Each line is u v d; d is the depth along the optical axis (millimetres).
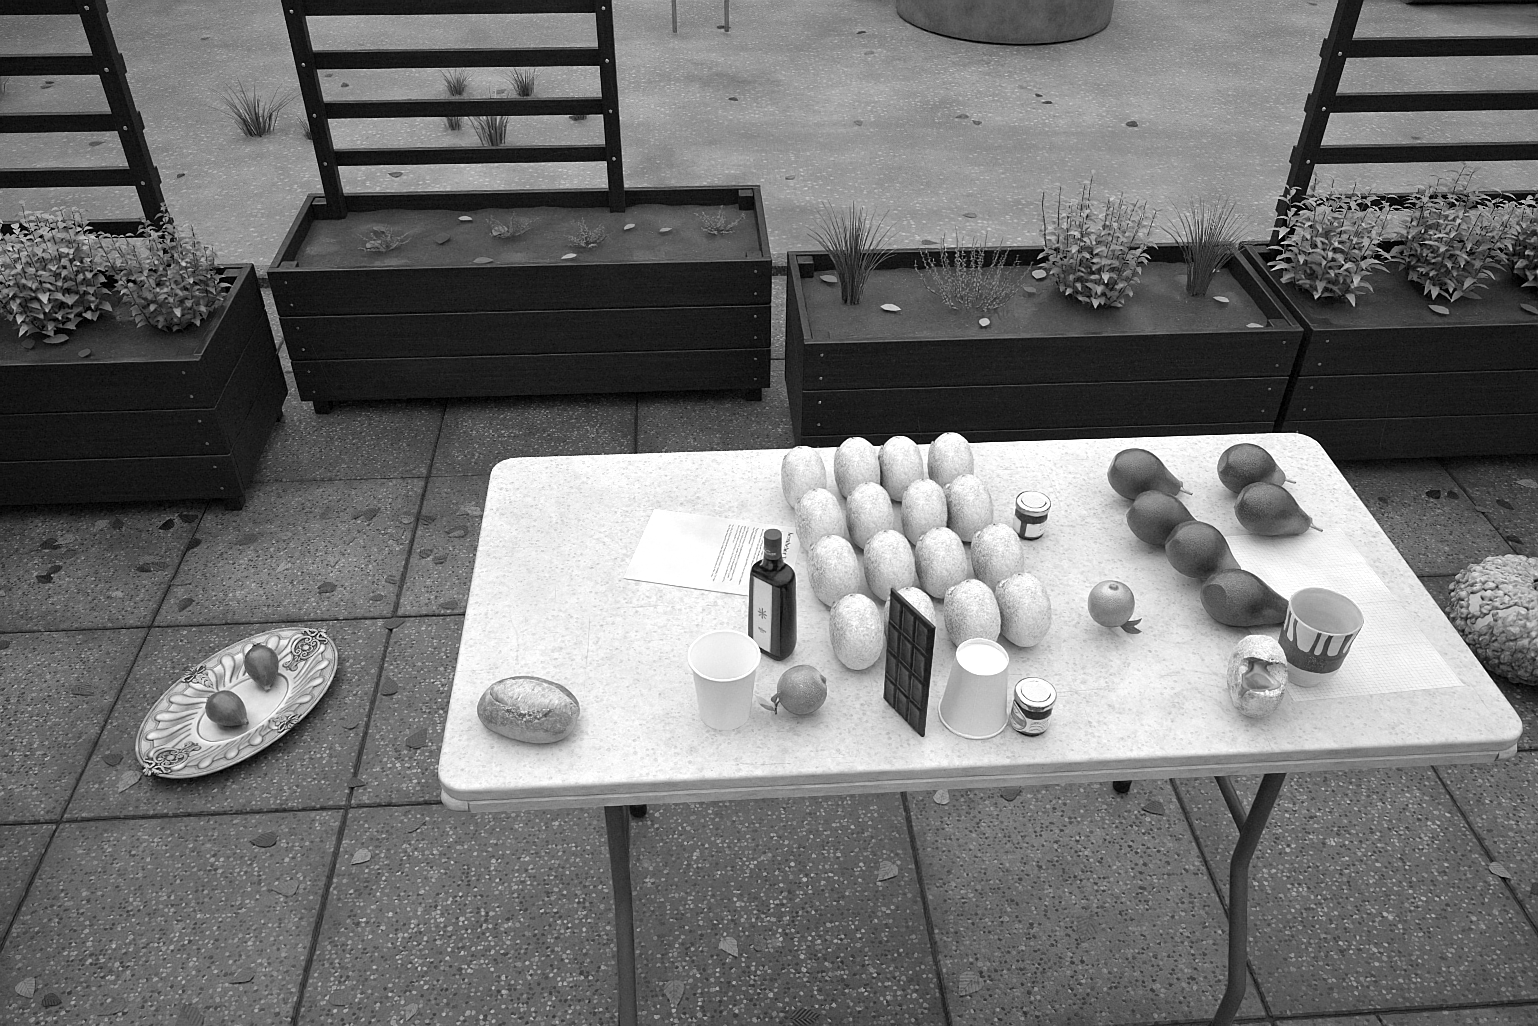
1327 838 2173
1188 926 2032
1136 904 2064
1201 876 2109
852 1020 1897
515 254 3091
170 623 2573
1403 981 1958
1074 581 1581
